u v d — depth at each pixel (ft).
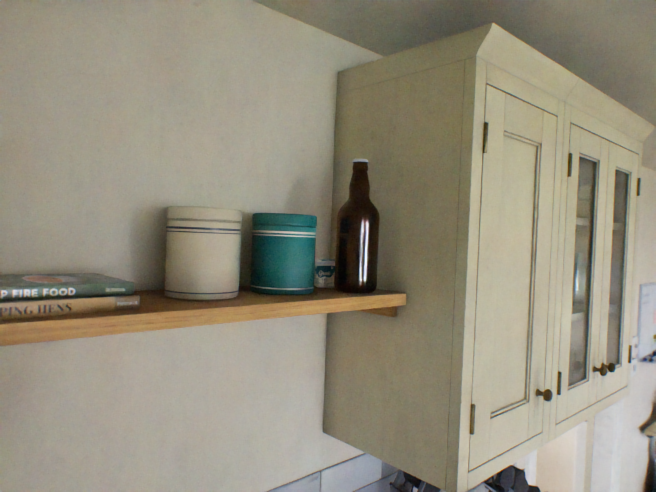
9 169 2.130
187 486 2.764
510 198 2.970
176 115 2.633
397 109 2.999
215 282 2.258
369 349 3.131
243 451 3.010
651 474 9.255
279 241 2.559
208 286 2.244
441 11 2.960
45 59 2.206
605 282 4.060
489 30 2.555
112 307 1.859
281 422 3.201
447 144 2.731
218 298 2.270
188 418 2.751
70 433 2.339
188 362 2.738
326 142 3.370
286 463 3.243
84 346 2.366
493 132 2.753
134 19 2.464
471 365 2.694
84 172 2.335
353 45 3.507
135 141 2.491
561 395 3.541
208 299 2.247
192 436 2.773
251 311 2.175
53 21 2.221
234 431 2.960
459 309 2.655
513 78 2.883
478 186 2.669
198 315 2.001
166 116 2.596
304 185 3.253
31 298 1.704
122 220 2.463
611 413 7.712
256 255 2.622
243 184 2.934
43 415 2.258
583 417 3.848
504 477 4.060
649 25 3.034
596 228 3.880
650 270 8.682
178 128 2.644
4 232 2.127
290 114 3.151
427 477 2.788
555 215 3.350
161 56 2.565
